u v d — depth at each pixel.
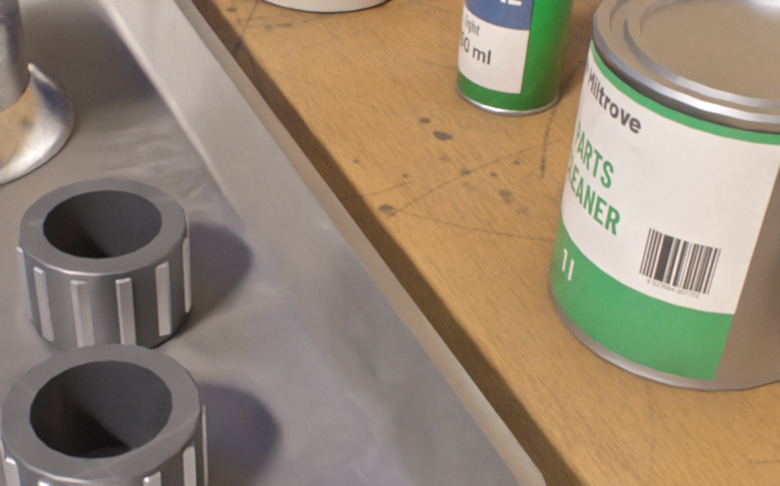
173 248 0.404
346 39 0.611
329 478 0.377
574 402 0.415
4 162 0.485
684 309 0.404
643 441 0.403
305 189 0.428
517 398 0.415
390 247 0.477
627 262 0.406
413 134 0.544
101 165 0.504
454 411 0.351
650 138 0.378
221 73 0.489
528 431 0.403
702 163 0.372
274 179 0.451
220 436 0.388
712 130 0.365
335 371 0.413
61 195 0.422
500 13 0.533
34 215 0.412
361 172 0.518
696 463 0.396
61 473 0.323
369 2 0.636
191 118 0.525
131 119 0.533
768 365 0.422
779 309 0.405
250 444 0.386
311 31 0.615
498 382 0.421
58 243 0.426
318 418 0.397
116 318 0.402
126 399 0.368
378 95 0.569
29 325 0.423
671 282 0.400
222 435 0.388
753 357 0.416
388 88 0.575
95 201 0.428
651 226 0.393
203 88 0.509
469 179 0.519
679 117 0.368
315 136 0.538
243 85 0.480
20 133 0.493
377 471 0.381
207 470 0.362
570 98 0.579
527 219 0.498
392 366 0.382
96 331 0.404
